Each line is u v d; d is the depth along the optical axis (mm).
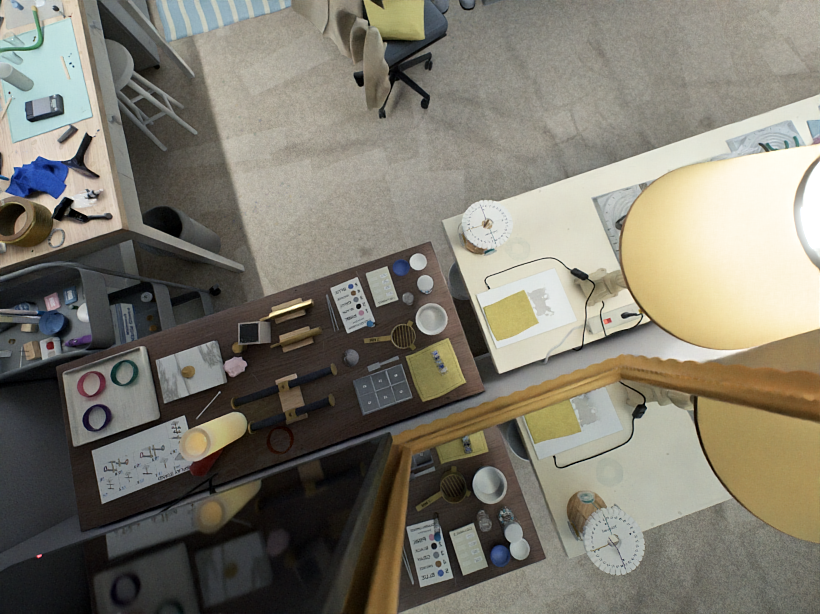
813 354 448
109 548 448
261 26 2031
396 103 1921
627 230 560
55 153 1070
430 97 1922
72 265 1037
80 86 1107
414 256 908
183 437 713
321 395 866
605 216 996
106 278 1592
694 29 1954
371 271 918
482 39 1978
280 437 851
